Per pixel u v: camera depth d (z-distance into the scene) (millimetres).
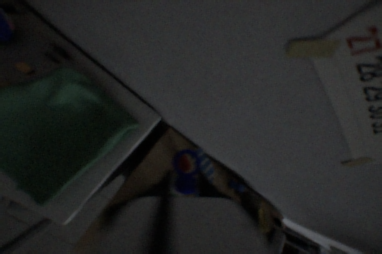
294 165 264
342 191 240
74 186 254
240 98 196
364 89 99
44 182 218
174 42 175
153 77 278
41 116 242
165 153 434
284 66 126
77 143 268
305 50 104
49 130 245
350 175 192
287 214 709
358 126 126
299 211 528
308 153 210
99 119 305
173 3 131
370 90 97
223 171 562
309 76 120
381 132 115
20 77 247
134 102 388
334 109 129
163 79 265
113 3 167
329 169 211
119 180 971
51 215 220
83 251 251
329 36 87
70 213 237
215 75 186
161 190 102
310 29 92
